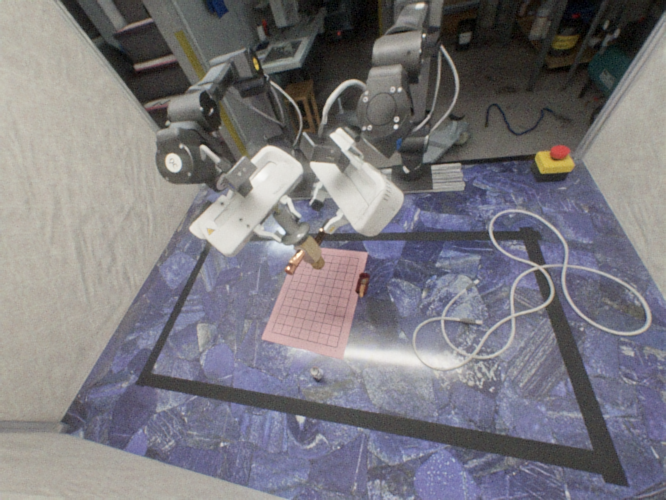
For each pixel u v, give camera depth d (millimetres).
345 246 765
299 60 1794
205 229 396
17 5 580
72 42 678
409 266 680
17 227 583
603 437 424
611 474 400
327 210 868
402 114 279
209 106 399
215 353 668
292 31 2213
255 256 825
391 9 2895
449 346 552
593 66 1844
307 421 534
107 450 564
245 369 626
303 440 517
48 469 401
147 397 643
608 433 425
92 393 684
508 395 483
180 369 665
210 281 810
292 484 482
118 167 792
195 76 1687
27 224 598
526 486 413
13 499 297
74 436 630
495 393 489
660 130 522
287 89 2321
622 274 553
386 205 330
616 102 619
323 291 695
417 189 793
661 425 417
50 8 635
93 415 649
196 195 1099
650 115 543
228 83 484
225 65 489
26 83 595
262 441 532
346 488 461
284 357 620
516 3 2483
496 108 2201
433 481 441
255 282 767
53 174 643
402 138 349
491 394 489
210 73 476
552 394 469
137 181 850
